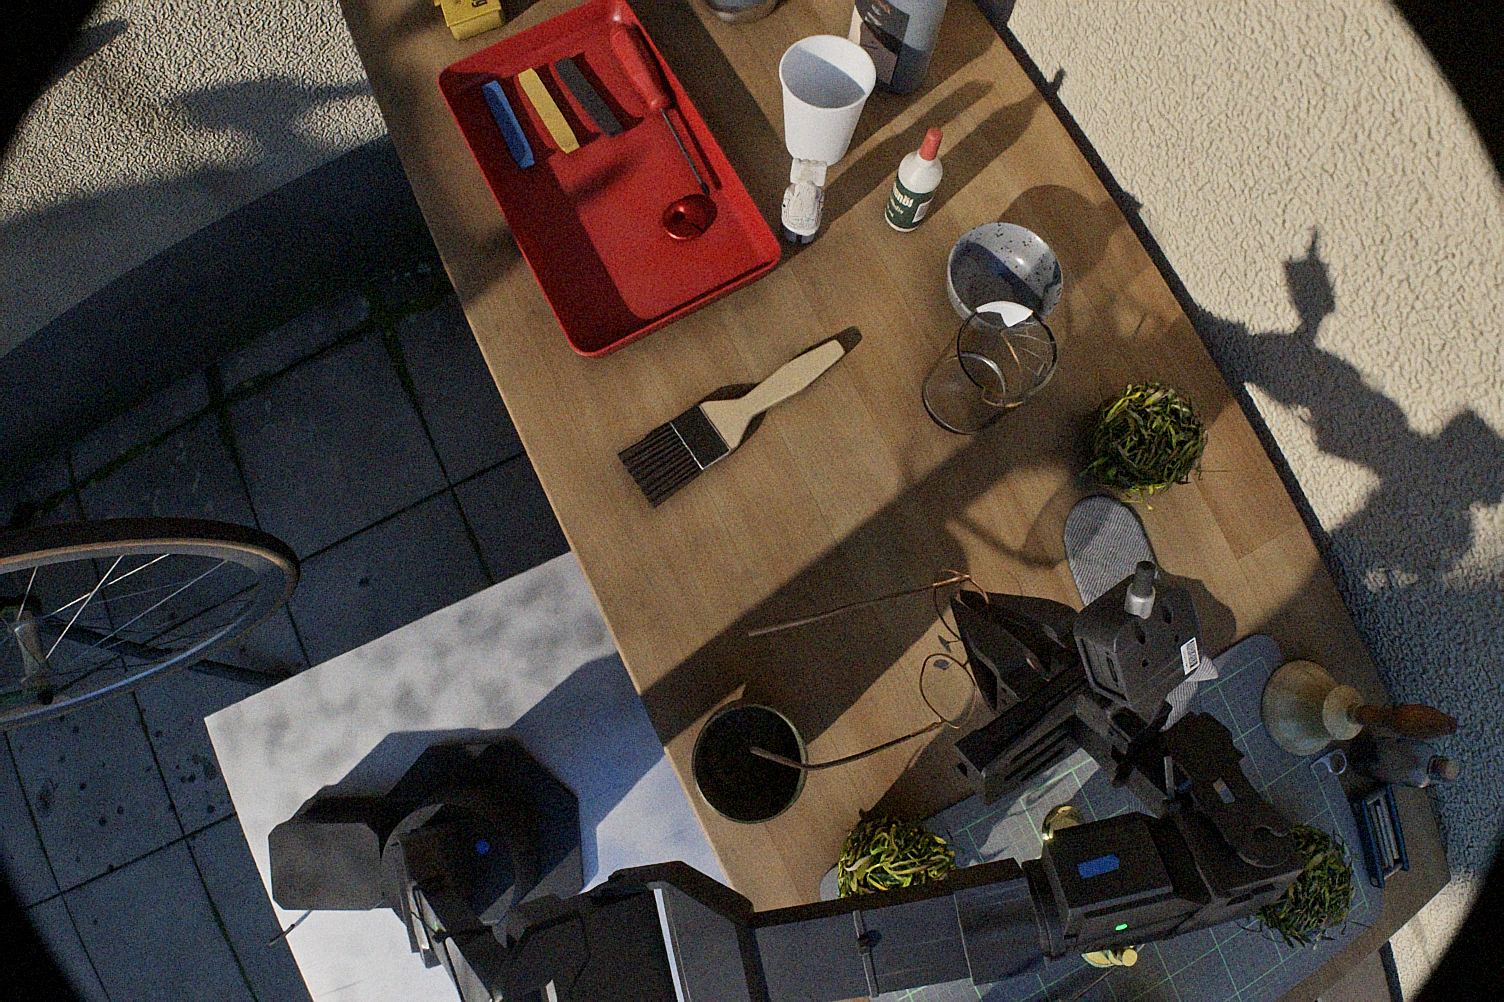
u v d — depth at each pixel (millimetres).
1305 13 409
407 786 676
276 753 687
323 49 936
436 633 708
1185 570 597
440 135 659
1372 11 359
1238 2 454
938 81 671
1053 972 541
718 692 579
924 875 496
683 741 573
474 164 654
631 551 597
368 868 620
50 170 840
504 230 643
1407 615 557
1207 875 273
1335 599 593
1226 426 618
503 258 638
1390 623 579
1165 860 298
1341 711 516
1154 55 553
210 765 1307
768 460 610
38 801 1285
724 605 590
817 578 594
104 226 990
